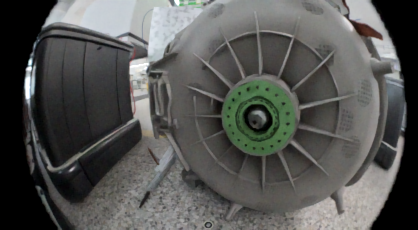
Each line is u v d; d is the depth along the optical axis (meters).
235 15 0.135
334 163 0.099
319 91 0.111
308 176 0.126
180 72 0.215
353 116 0.077
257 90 0.134
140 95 0.930
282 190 0.152
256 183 0.180
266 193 0.169
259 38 0.129
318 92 0.112
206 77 0.195
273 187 0.162
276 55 0.134
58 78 0.095
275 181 0.161
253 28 0.131
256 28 0.125
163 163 0.433
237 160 0.202
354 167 0.073
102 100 0.307
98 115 0.288
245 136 0.155
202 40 0.175
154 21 0.507
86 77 0.213
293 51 0.116
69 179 0.101
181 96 0.227
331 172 0.101
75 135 0.175
